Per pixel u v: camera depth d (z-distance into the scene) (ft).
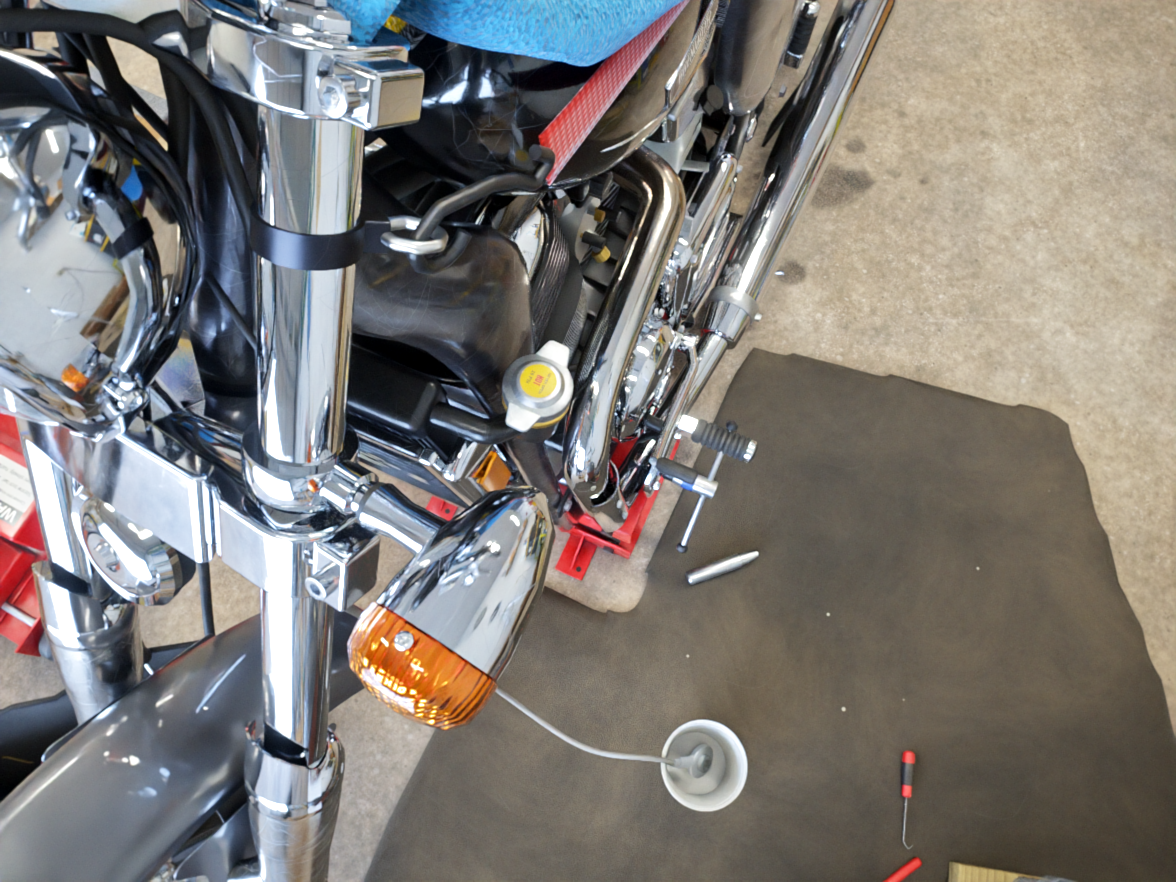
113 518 1.402
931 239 4.938
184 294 1.062
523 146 1.402
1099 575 4.134
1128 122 5.255
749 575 4.186
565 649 4.057
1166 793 3.745
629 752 3.884
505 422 1.701
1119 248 4.894
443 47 1.272
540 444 2.237
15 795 1.709
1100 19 5.600
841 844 3.716
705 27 1.640
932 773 3.819
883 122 5.279
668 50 1.498
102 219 0.902
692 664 4.027
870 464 4.395
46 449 1.395
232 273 1.317
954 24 5.594
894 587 4.148
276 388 1.094
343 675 2.170
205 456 1.279
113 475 1.298
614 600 4.169
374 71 0.801
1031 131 5.236
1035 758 3.831
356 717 3.980
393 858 3.719
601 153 1.509
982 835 3.714
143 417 1.320
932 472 4.371
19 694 4.043
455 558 1.054
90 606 1.805
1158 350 4.634
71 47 1.115
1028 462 4.369
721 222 3.435
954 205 5.028
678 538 4.252
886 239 4.943
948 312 4.749
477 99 1.312
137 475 1.264
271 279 1.004
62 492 1.641
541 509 1.136
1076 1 5.667
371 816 3.813
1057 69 5.431
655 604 4.129
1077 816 3.732
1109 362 4.611
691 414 4.541
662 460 3.064
